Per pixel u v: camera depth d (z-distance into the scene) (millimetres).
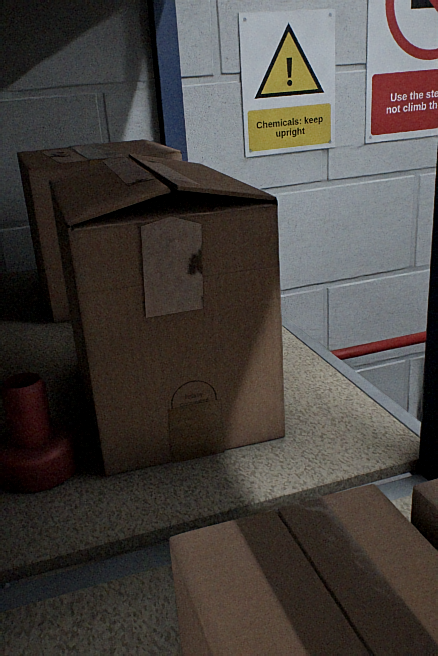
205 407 571
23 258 1233
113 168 638
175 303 529
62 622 422
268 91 1270
